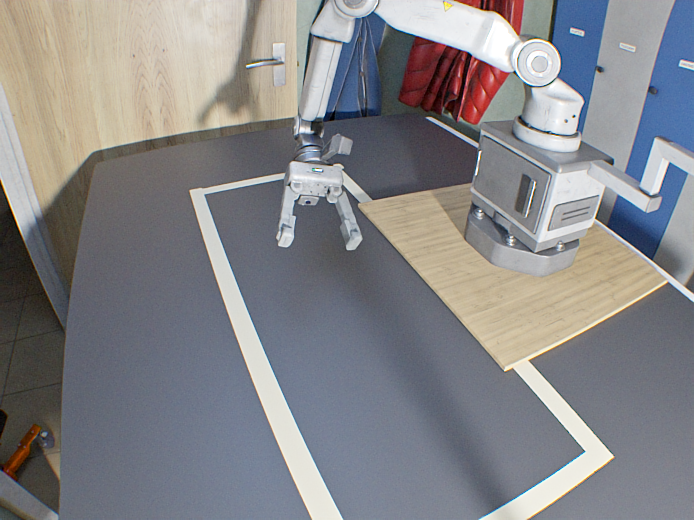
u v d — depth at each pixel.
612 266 0.757
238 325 0.628
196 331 0.613
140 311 0.640
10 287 1.866
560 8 1.718
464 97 1.678
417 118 1.440
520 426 0.493
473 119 1.838
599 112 1.724
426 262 0.751
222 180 1.014
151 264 0.740
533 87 0.618
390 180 1.031
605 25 1.527
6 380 1.398
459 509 0.407
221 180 1.014
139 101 1.239
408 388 0.546
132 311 0.639
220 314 0.645
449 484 0.433
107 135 1.257
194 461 0.444
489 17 0.566
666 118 1.403
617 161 1.705
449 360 0.585
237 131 1.427
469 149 1.226
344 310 0.663
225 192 0.964
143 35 1.122
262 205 0.918
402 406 0.522
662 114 1.415
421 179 1.043
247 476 0.435
